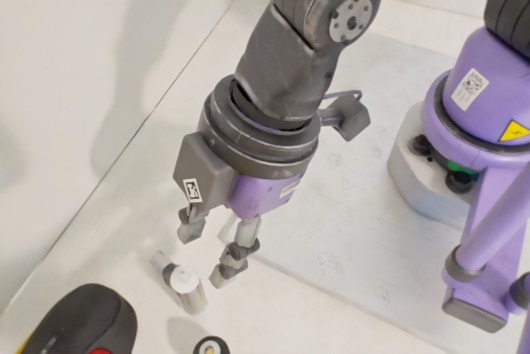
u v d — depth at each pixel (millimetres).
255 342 399
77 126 437
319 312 413
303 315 412
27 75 360
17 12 333
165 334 405
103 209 482
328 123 291
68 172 446
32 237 425
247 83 224
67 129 425
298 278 425
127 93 501
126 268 442
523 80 335
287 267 425
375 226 448
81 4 392
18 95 357
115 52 458
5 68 338
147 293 427
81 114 437
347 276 418
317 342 398
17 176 383
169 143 534
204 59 620
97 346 364
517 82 339
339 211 459
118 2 438
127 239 461
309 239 441
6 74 340
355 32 193
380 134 517
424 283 413
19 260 418
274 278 433
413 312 398
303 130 235
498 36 352
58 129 413
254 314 414
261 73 218
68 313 373
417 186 432
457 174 414
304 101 215
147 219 474
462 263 293
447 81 397
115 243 458
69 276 439
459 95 375
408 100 548
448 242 436
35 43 357
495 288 318
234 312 415
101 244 458
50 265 446
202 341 356
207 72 604
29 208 409
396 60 590
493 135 368
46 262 448
